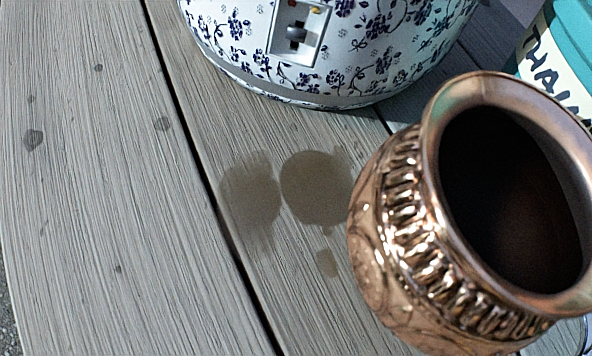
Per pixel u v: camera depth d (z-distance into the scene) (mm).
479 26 435
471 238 255
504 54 417
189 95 297
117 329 204
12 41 291
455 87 167
